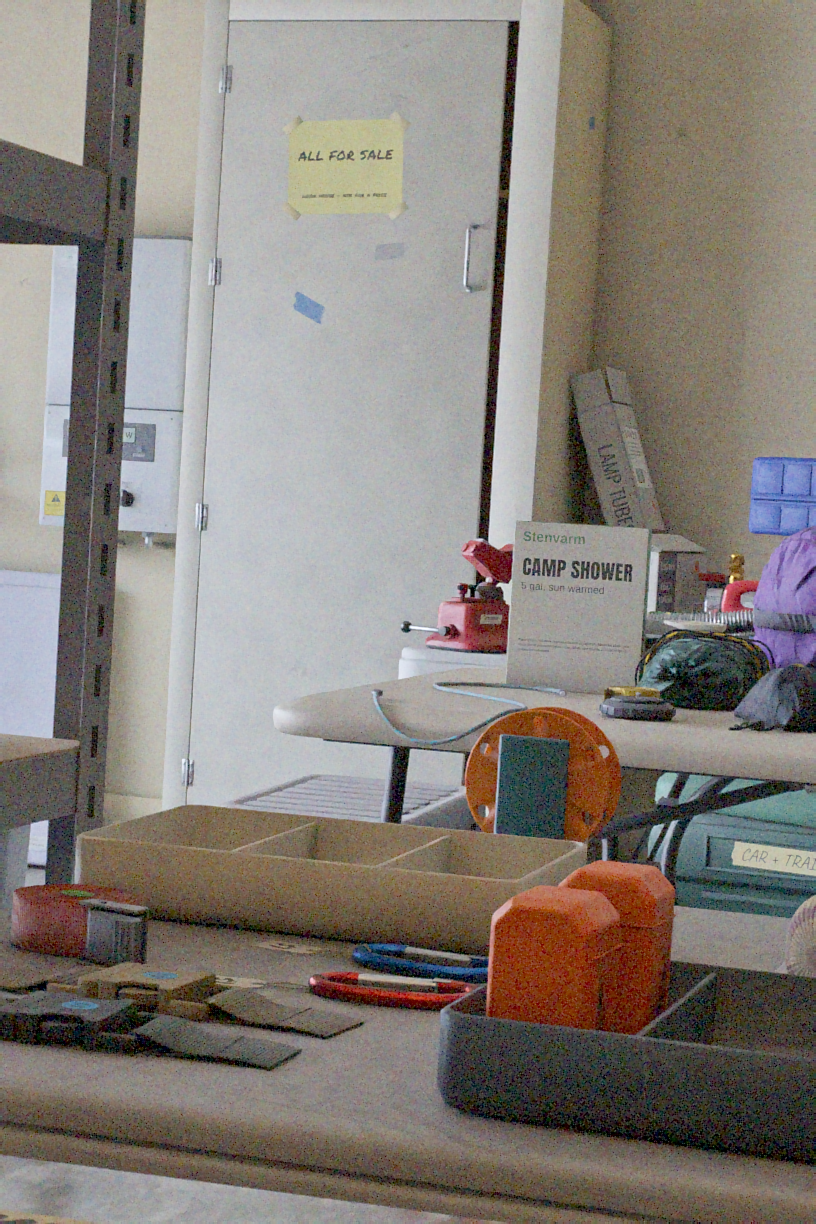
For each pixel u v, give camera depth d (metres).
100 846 1.335
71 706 1.579
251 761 5.859
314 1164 0.923
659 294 6.036
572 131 5.734
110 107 1.558
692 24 5.992
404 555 5.729
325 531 5.786
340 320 5.759
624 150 6.052
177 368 5.963
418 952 1.256
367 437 5.747
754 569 5.986
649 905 1.029
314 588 5.798
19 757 1.468
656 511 5.988
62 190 1.463
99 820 1.572
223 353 5.850
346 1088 0.985
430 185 5.683
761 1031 1.073
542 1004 0.953
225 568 5.864
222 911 1.316
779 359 5.953
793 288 5.937
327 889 1.299
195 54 6.095
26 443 6.266
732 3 5.961
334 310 5.762
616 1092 0.927
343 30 5.735
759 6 5.942
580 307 5.926
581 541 3.091
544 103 5.596
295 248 5.787
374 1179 0.918
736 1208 0.875
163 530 5.986
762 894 4.790
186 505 5.890
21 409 6.267
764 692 2.765
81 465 1.572
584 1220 0.890
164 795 5.930
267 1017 1.093
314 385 5.783
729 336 5.987
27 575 6.183
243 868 1.312
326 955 1.262
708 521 6.016
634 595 3.082
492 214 5.641
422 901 1.284
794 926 1.224
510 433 5.644
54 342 6.058
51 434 6.068
